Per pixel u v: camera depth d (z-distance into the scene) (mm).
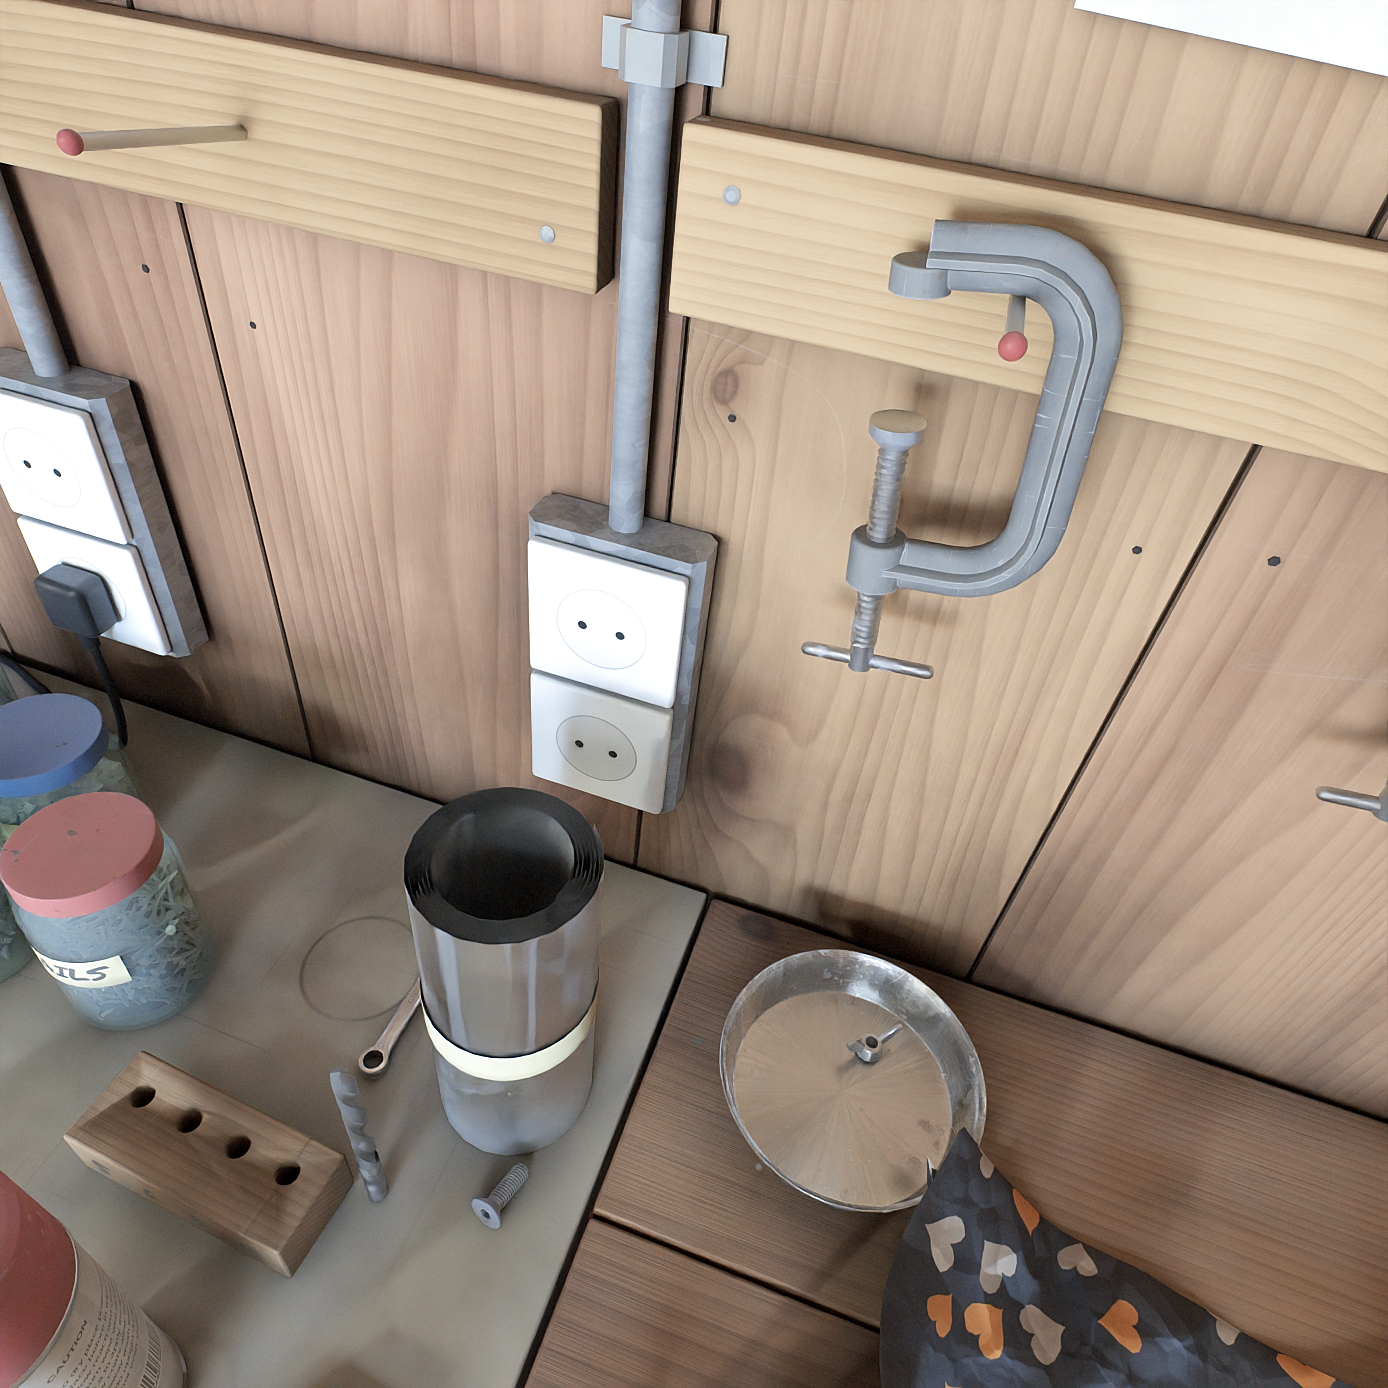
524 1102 473
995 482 414
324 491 543
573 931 396
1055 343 325
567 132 359
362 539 557
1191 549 405
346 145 390
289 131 394
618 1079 549
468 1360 442
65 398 518
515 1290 465
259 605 623
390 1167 502
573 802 647
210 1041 542
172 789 675
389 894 627
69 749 563
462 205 390
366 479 527
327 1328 446
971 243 312
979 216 333
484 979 394
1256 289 320
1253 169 318
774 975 570
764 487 451
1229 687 438
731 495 459
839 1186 506
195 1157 463
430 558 549
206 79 391
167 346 513
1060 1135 551
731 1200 506
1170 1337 468
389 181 393
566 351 440
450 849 427
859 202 342
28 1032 536
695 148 348
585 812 650
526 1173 499
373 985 578
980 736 502
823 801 570
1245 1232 521
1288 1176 546
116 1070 525
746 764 571
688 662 498
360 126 383
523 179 375
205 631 647
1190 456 381
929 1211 470
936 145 343
